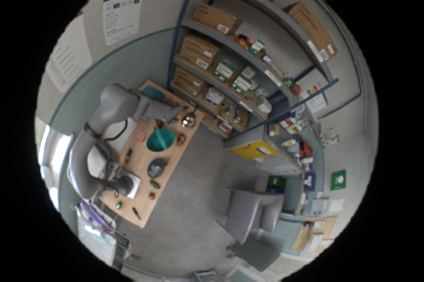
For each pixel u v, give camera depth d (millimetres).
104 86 354
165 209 1036
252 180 1718
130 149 509
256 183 1726
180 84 1154
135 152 527
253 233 1233
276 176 1814
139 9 188
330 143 967
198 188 1333
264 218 939
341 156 657
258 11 422
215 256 805
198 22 512
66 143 165
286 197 1411
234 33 652
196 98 1223
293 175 1420
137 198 423
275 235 899
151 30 387
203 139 1658
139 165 510
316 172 1097
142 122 609
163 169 532
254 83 986
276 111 1024
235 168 1681
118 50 298
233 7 475
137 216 360
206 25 524
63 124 135
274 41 602
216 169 1550
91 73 222
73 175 54
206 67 851
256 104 1003
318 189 849
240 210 940
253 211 789
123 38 268
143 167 516
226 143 1762
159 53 645
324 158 1055
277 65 783
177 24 504
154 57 628
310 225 470
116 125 520
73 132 217
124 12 141
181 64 841
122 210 339
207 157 1571
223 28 505
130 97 158
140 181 475
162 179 535
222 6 495
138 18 237
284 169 1359
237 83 846
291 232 688
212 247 916
